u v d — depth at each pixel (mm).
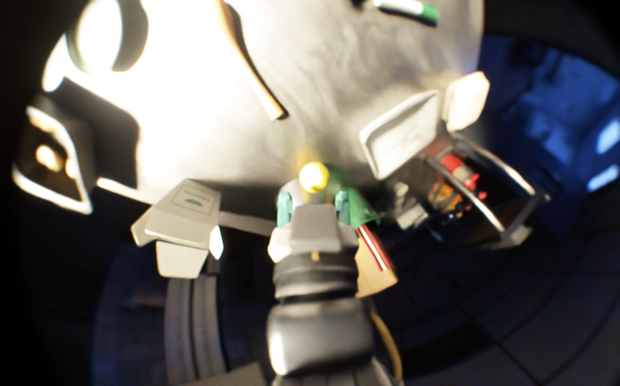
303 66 91
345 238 92
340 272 67
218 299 298
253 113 115
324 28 55
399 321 1878
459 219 1873
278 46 60
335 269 66
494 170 648
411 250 2262
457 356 565
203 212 124
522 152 450
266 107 112
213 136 106
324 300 54
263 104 108
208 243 159
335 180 299
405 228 769
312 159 225
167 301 144
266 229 328
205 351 141
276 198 258
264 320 1280
